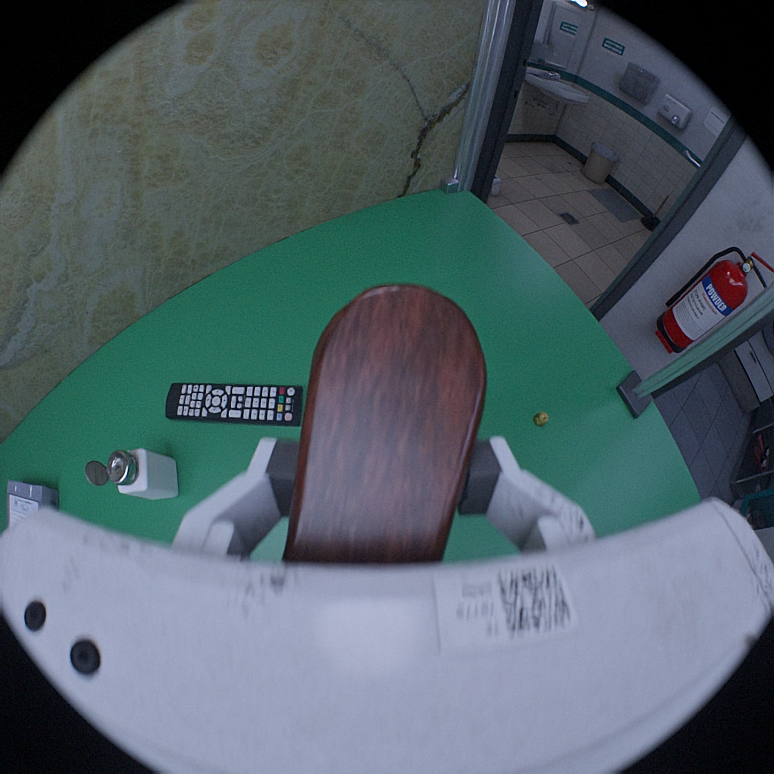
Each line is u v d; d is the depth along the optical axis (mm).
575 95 1499
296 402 386
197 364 414
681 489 367
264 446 87
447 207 551
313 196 458
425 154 479
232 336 431
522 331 452
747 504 978
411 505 72
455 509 74
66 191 187
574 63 1489
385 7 187
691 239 624
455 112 408
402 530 71
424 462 75
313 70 254
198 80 191
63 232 225
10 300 211
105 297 358
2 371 259
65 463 341
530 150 2361
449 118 417
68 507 316
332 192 470
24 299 234
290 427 388
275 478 78
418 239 511
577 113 2012
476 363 82
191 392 376
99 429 369
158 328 435
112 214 267
